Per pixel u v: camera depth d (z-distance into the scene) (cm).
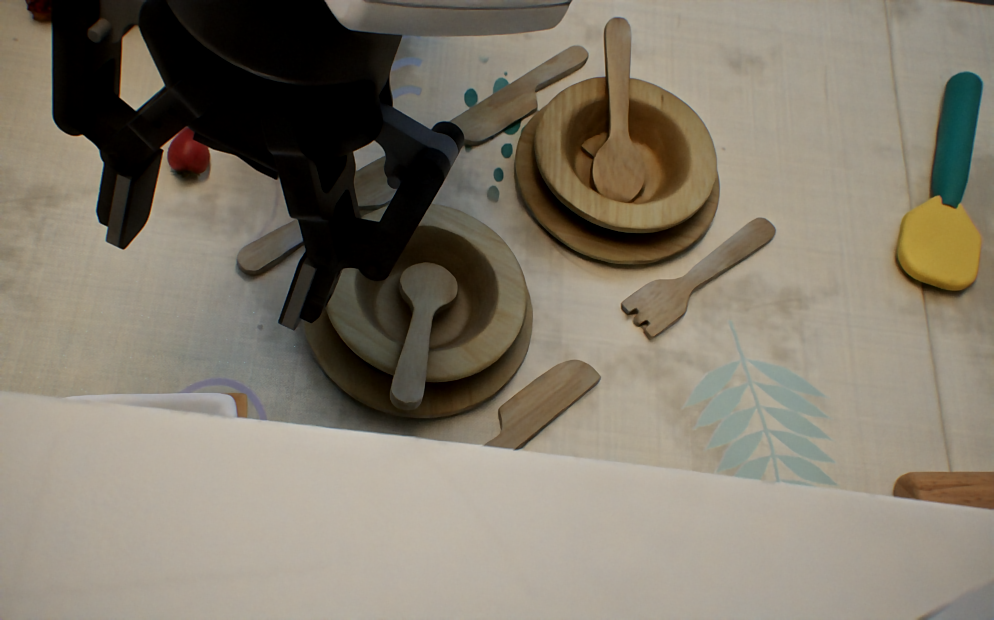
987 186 80.5
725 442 68.1
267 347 66.5
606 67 74.7
